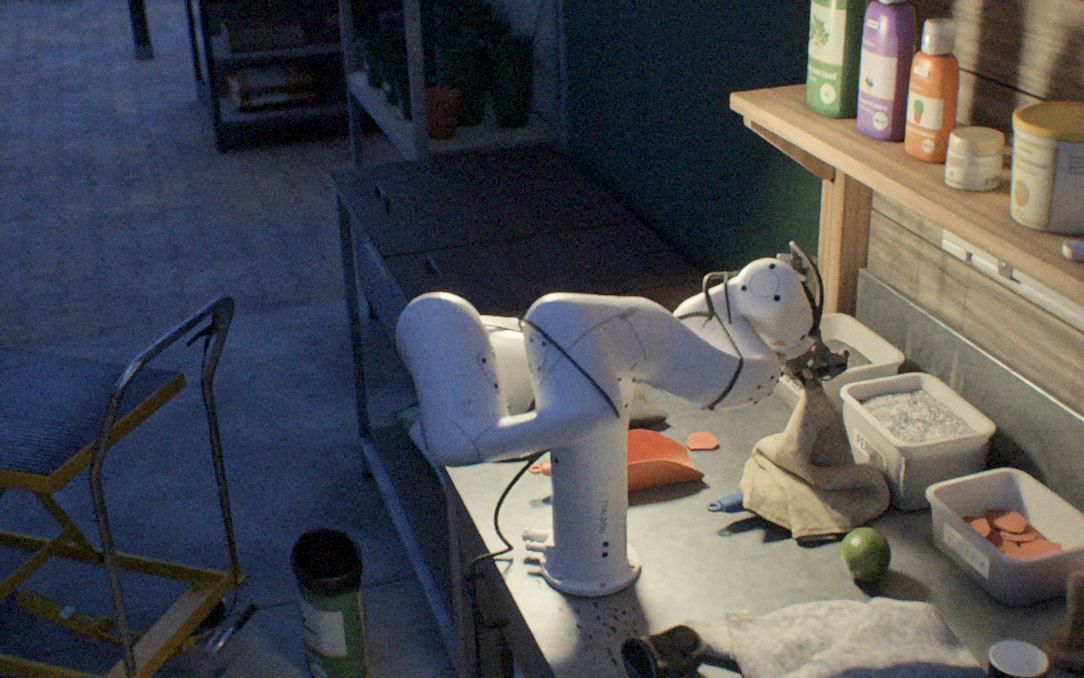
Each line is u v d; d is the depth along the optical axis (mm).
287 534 3448
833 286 2156
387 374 4267
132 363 2400
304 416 4028
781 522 1761
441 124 3570
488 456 1302
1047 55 1656
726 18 2486
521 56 3581
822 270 2183
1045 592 1612
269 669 2961
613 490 1622
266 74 6616
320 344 4487
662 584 1677
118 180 6174
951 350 1931
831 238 2138
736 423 2046
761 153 2436
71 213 5777
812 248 2307
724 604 1636
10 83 7929
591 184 3166
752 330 1509
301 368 4326
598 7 3119
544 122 3716
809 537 1751
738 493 1792
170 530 3483
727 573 1694
